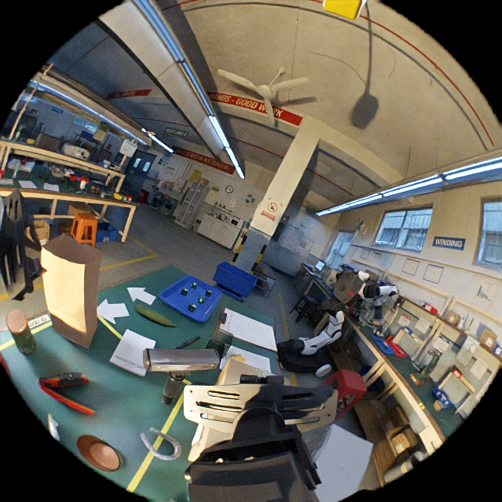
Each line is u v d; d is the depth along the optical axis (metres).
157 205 6.306
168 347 0.460
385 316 1.920
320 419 0.092
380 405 0.915
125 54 1.018
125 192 6.760
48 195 0.770
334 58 0.884
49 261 0.174
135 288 0.641
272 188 2.403
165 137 6.299
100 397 0.161
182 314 0.670
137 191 6.809
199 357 0.259
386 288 1.287
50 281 0.181
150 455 0.092
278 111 2.286
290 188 2.378
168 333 0.521
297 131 2.396
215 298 0.938
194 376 0.399
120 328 0.405
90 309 0.285
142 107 3.659
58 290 0.196
